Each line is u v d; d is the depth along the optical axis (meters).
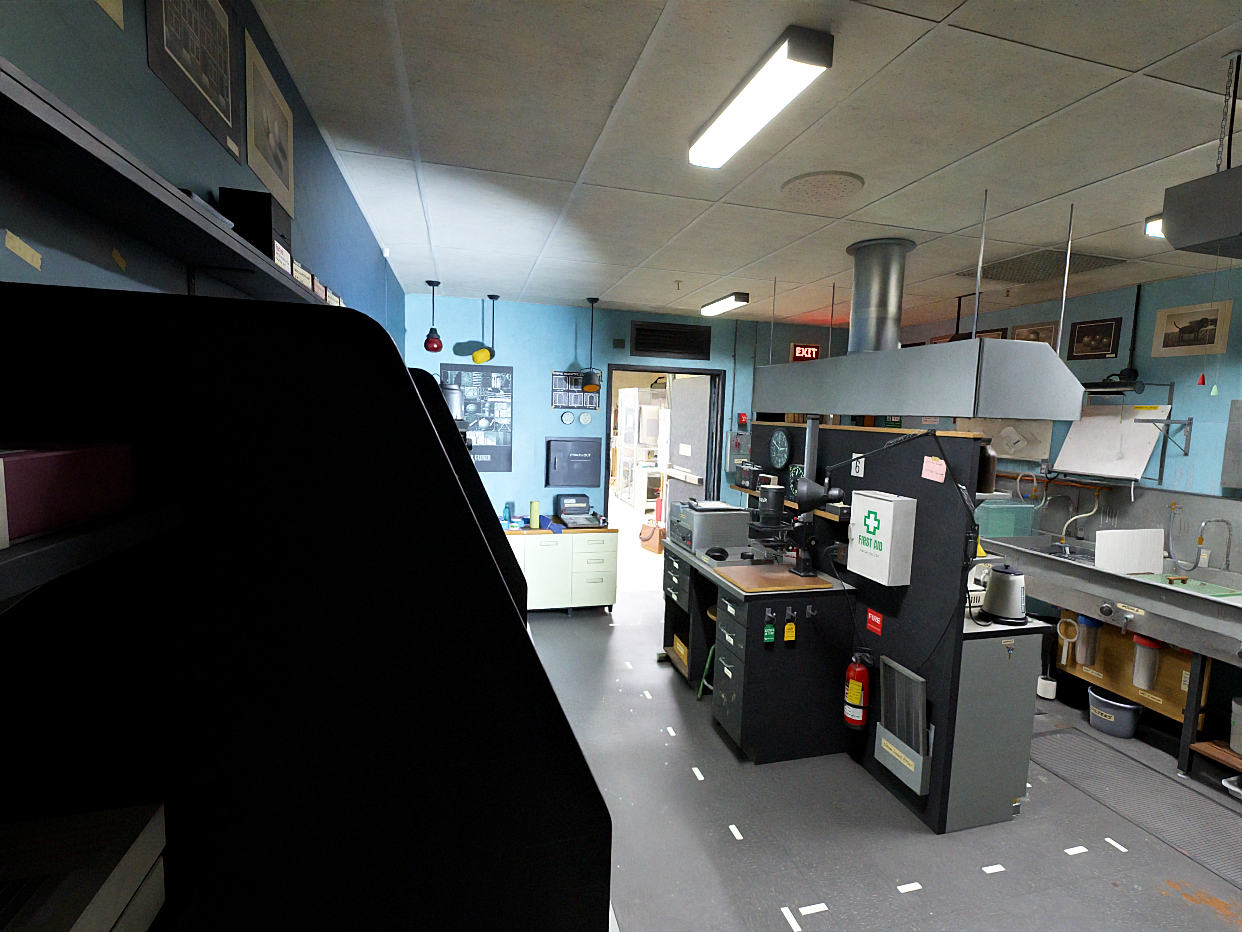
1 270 0.615
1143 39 1.367
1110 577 3.178
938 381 2.414
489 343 5.001
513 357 5.066
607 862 0.606
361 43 1.479
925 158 2.025
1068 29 1.341
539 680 0.566
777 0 1.278
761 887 2.115
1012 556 3.745
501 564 1.377
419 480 0.518
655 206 2.585
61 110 0.525
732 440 5.592
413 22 1.391
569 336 5.175
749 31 1.384
